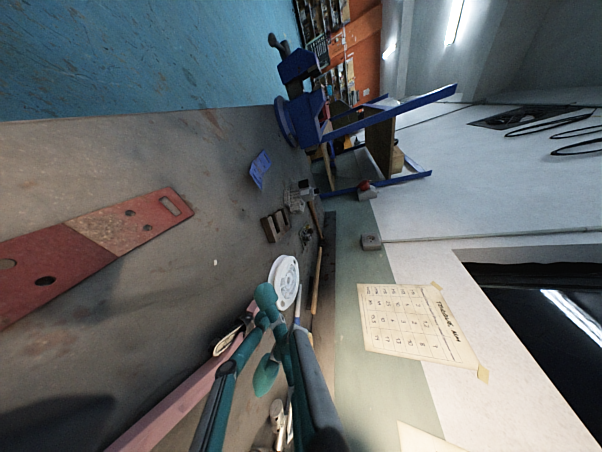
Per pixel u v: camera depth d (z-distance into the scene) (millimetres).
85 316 97
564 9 1069
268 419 241
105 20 656
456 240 544
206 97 1109
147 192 135
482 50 1405
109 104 634
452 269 479
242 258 234
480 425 273
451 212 643
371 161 1381
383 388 346
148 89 773
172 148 160
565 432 243
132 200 124
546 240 447
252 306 222
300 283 437
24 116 460
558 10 1097
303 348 82
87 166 106
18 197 83
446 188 764
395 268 547
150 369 122
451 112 1585
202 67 1110
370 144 1391
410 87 3434
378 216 789
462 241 534
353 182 1191
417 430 291
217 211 202
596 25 950
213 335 175
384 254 607
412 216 705
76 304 95
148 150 140
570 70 1080
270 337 274
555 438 243
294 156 538
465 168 829
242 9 1757
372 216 806
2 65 439
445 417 291
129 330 114
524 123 944
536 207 531
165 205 147
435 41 2415
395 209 783
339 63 5579
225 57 1365
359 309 488
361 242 697
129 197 124
